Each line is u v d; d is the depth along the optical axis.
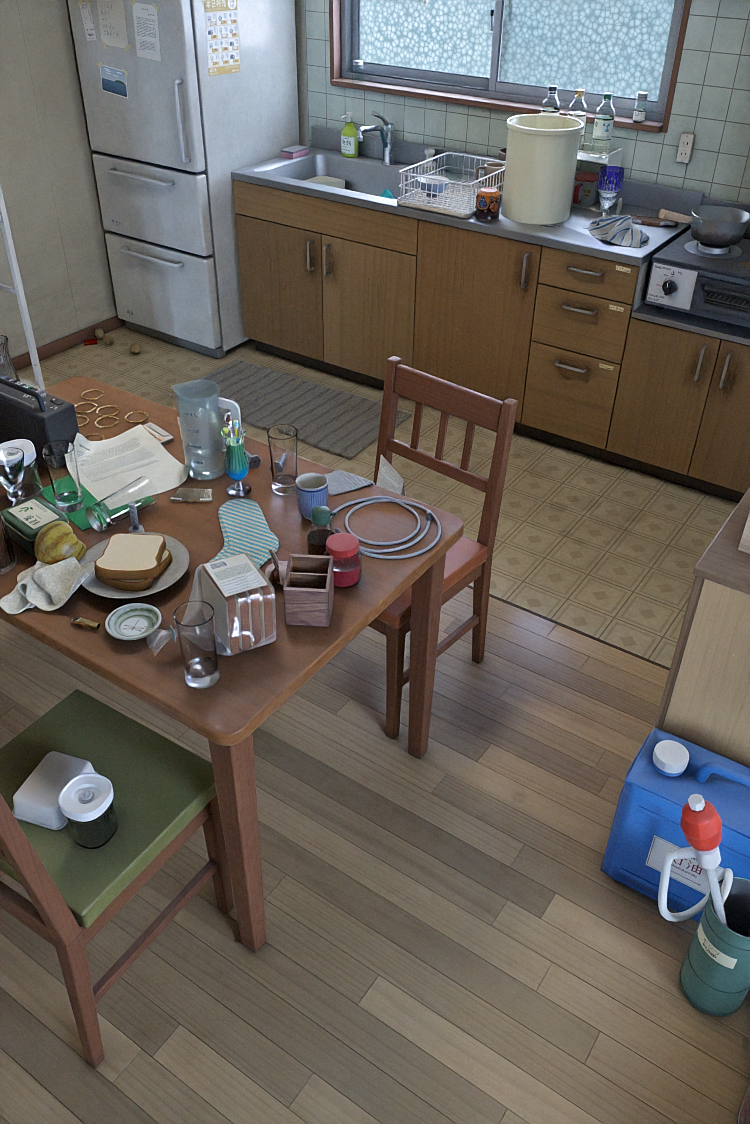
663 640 2.692
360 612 1.685
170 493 1.998
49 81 3.730
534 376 3.430
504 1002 1.821
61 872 1.550
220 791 1.609
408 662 2.602
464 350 3.550
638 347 3.142
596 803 2.215
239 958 1.887
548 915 1.975
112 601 1.701
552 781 2.267
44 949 1.897
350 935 1.931
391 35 3.787
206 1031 1.768
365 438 3.607
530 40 3.452
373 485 2.035
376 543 1.851
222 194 3.841
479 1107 1.665
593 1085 1.698
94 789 1.571
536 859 2.087
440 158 3.791
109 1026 1.773
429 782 2.259
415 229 3.413
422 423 3.736
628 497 3.311
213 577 1.557
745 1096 1.667
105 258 4.270
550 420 3.484
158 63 3.526
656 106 3.305
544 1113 1.658
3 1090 1.677
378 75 3.905
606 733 2.396
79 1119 1.643
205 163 3.718
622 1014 1.805
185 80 3.492
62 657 2.600
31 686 2.506
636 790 1.870
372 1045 1.751
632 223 3.268
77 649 1.595
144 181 3.810
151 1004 1.808
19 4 3.517
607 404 3.314
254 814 1.664
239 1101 1.668
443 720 2.426
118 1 3.490
